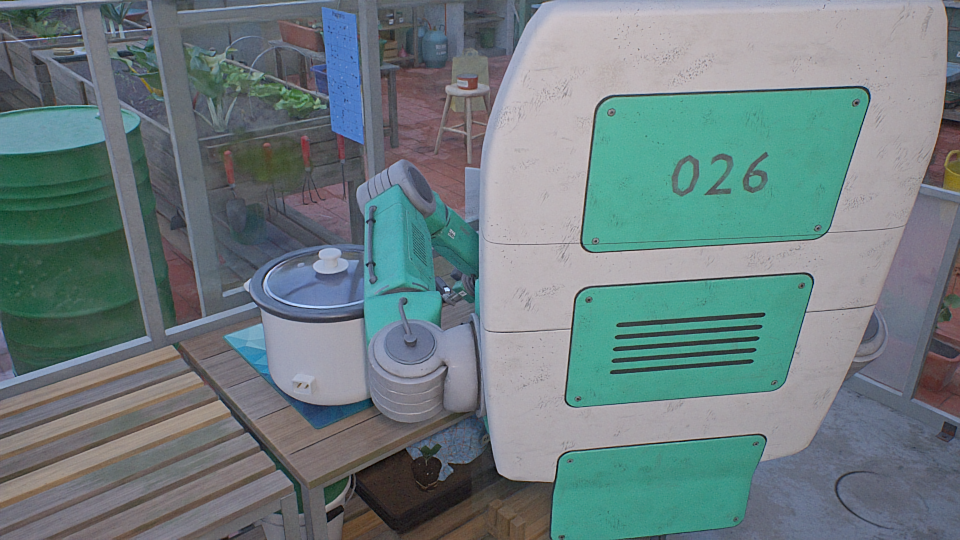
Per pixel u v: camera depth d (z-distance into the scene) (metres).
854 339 0.893
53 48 4.340
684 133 0.716
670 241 0.779
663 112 0.702
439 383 0.965
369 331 0.994
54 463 1.308
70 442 1.356
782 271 0.823
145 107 3.458
